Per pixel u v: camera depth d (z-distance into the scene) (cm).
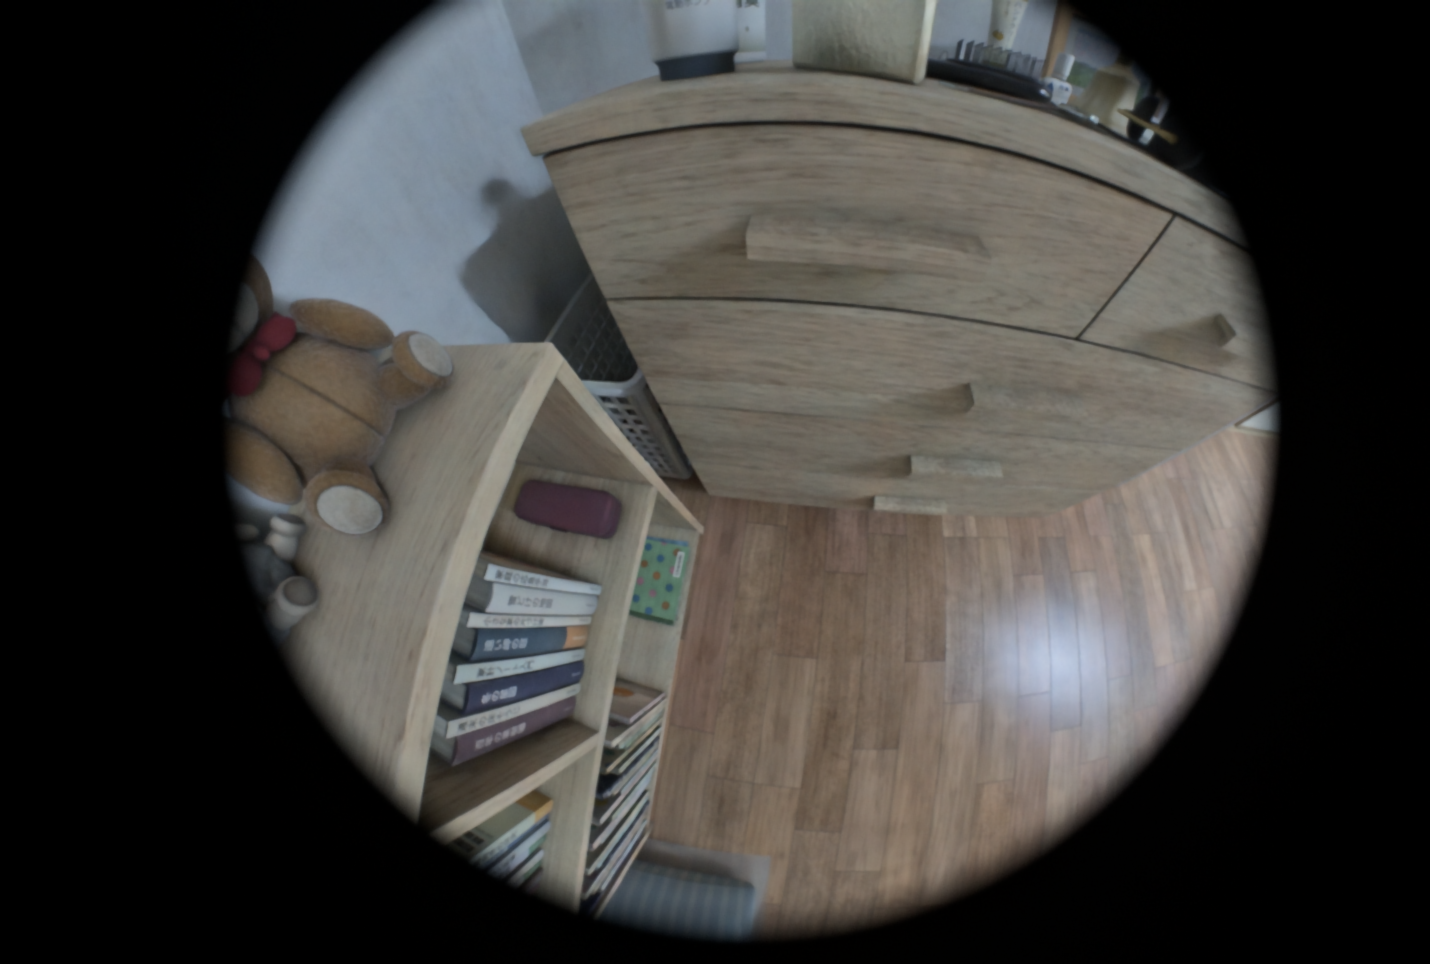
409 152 24.4
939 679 58.9
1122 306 19.3
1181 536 63.4
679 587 68.8
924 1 9.7
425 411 21.4
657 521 74.6
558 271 59.9
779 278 25.4
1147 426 31.6
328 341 14.8
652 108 14.7
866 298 25.8
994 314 24.2
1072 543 70.3
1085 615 59.7
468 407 21.1
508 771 17.4
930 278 22.8
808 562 76.6
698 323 31.1
